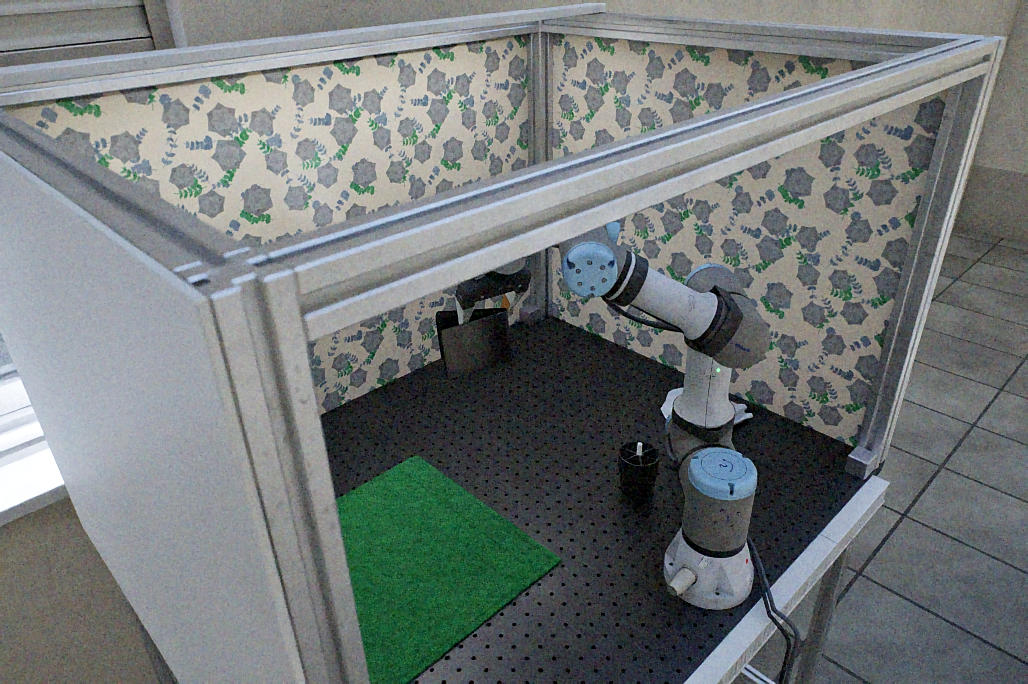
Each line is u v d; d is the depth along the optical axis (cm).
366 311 36.5
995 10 388.5
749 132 57.1
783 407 141.0
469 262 40.4
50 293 56.9
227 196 117.3
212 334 31.1
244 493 35.3
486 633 99.1
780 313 134.1
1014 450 275.0
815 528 115.0
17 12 102.2
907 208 111.5
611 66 142.0
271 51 96.5
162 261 34.0
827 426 135.4
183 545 53.5
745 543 101.7
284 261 33.7
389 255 36.3
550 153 161.1
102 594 135.2
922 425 290.1
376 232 36.7
